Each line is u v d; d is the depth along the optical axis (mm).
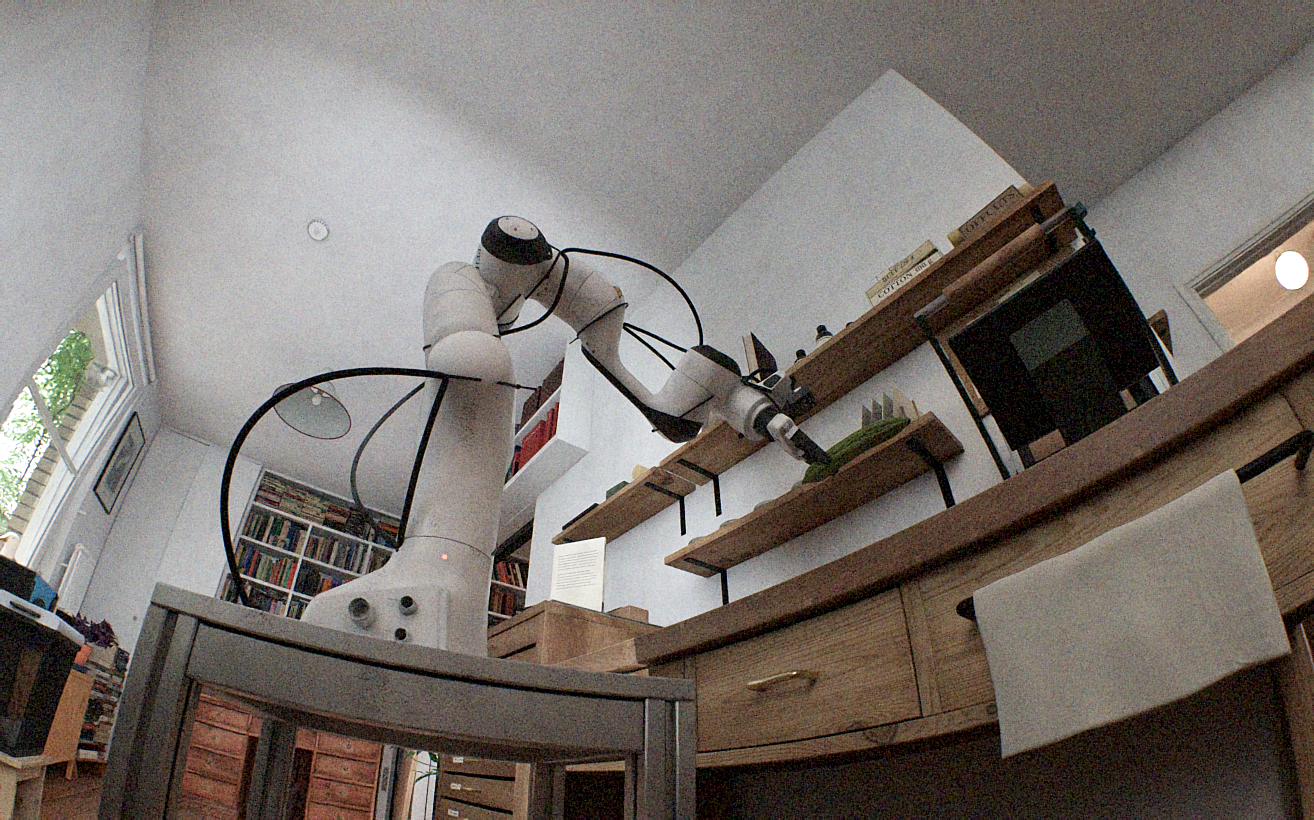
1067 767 587
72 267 1508
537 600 2439
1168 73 1074
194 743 2401
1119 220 1608
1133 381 436
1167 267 1387
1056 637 270
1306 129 676
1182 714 457
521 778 903
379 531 529
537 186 2045
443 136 1829
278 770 486
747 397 888
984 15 1208
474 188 2044
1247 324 1959
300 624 291
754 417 878
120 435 2674
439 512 516
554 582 1516
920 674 404
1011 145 1625
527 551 5095
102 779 1995
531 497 2881
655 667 714
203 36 1276
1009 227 835
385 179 1975
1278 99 769
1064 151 1569
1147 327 502
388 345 2833
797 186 1779
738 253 1983
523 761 604
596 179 2016
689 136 1836
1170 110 1202
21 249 1107
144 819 191
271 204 2009
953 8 1223
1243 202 1037
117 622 2665
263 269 2321
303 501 4075
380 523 4454
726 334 1872
